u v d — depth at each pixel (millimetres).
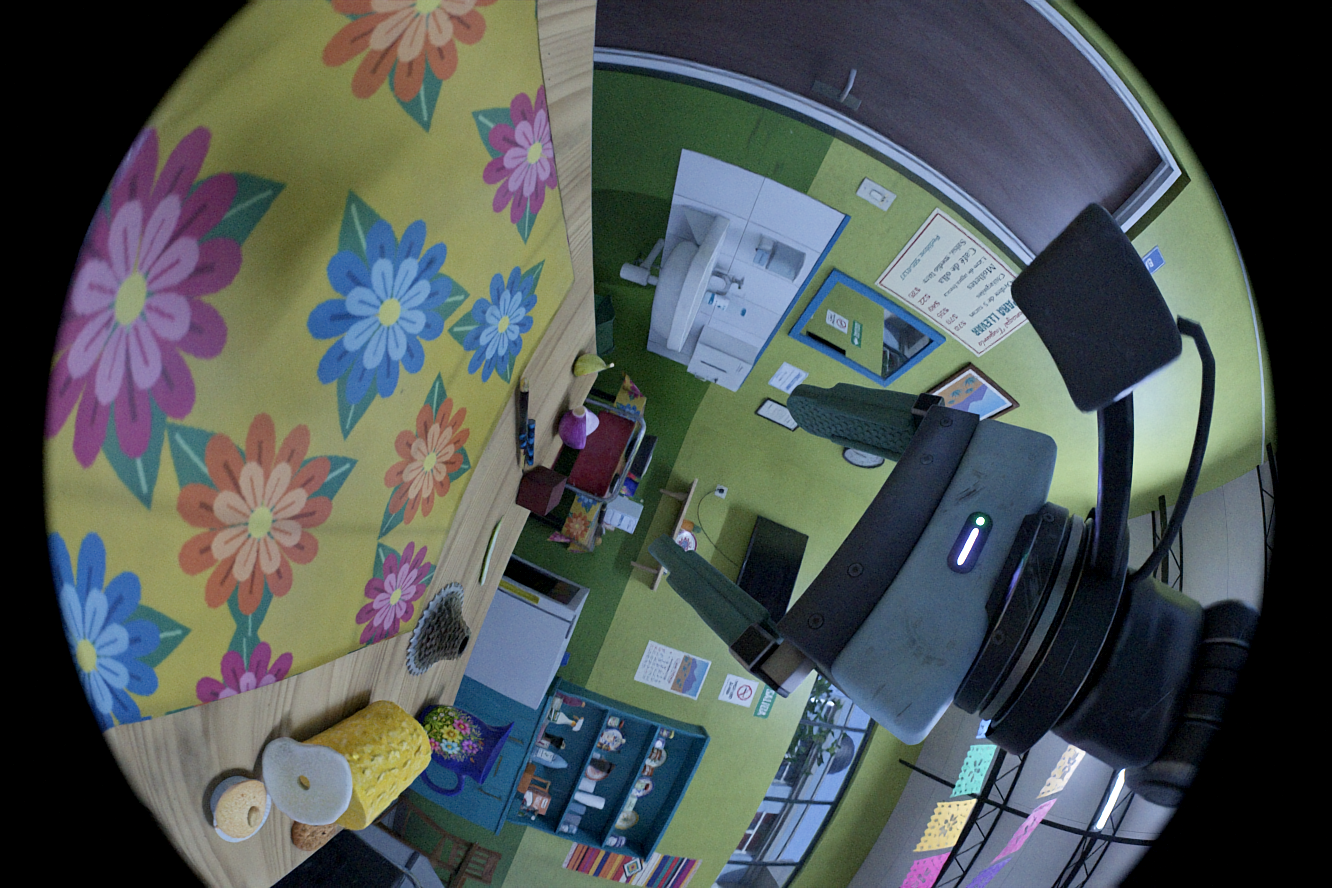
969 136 547
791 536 2558
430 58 82
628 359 2411
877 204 885
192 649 62
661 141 973
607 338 1898
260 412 104
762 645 100
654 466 2757
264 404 105
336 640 196
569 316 461
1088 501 1388
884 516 96
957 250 864
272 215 68
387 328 174
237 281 67
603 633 2384
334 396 152
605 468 1476
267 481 118
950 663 59
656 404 2864
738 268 1402
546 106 187
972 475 83
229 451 90
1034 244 692
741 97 759
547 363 460
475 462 364
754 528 2544
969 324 1084
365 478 201
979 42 247
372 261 138
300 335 114
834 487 2902
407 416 227
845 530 2811
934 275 1002
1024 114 352
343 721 196
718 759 2200
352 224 113
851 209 955
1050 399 1092
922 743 2332
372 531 224
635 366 2461
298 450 136
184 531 65
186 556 66
